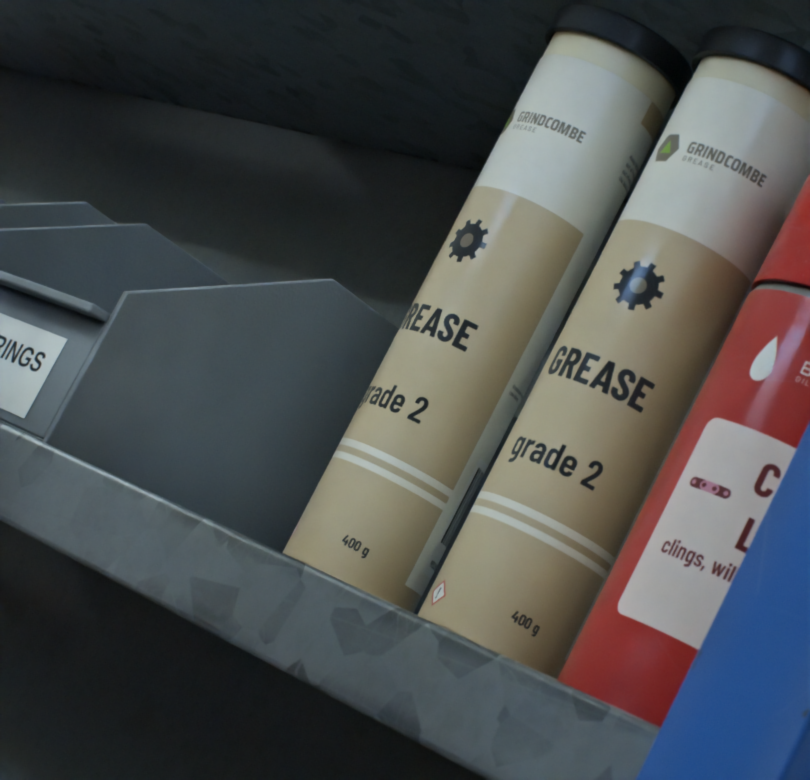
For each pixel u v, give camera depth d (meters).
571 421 0.673
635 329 0.676
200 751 1.222
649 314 0.677
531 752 0.502
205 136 1.493
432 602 0.676
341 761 1.149
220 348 0.802
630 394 0.673
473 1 0.996
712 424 0.626
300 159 1.411
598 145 0.740
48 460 0.677
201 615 0.598
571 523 0.666
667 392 0.677
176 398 0.794
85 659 1.323
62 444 0.763
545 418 0.678
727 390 0.629
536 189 0.735
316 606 0.570
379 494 0.718
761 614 0.474
